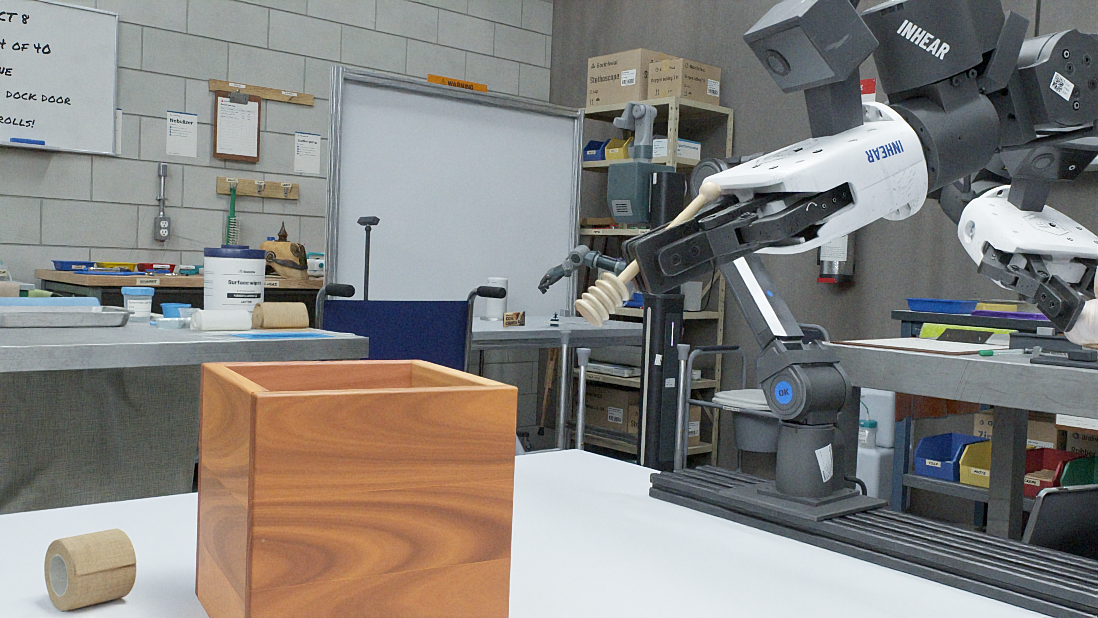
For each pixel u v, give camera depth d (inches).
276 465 26.50
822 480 44.37
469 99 179.72
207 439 31.74
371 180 168.08
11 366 59.19
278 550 26.66
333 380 34.63
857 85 22.79
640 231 190.82
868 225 175.46
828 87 22.57
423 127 174.15
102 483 86.20
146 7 174.30
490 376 231.45
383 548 28.15
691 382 193.43
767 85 191.58
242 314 76.44
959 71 22.77
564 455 59.94
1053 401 56.15
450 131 177.88
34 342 61.63
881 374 64.08
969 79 23.09
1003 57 23.41
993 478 87.12
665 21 211.12
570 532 42.91
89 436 85.04
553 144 193.68
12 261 162.44
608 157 200.59
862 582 37.64
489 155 183.81
